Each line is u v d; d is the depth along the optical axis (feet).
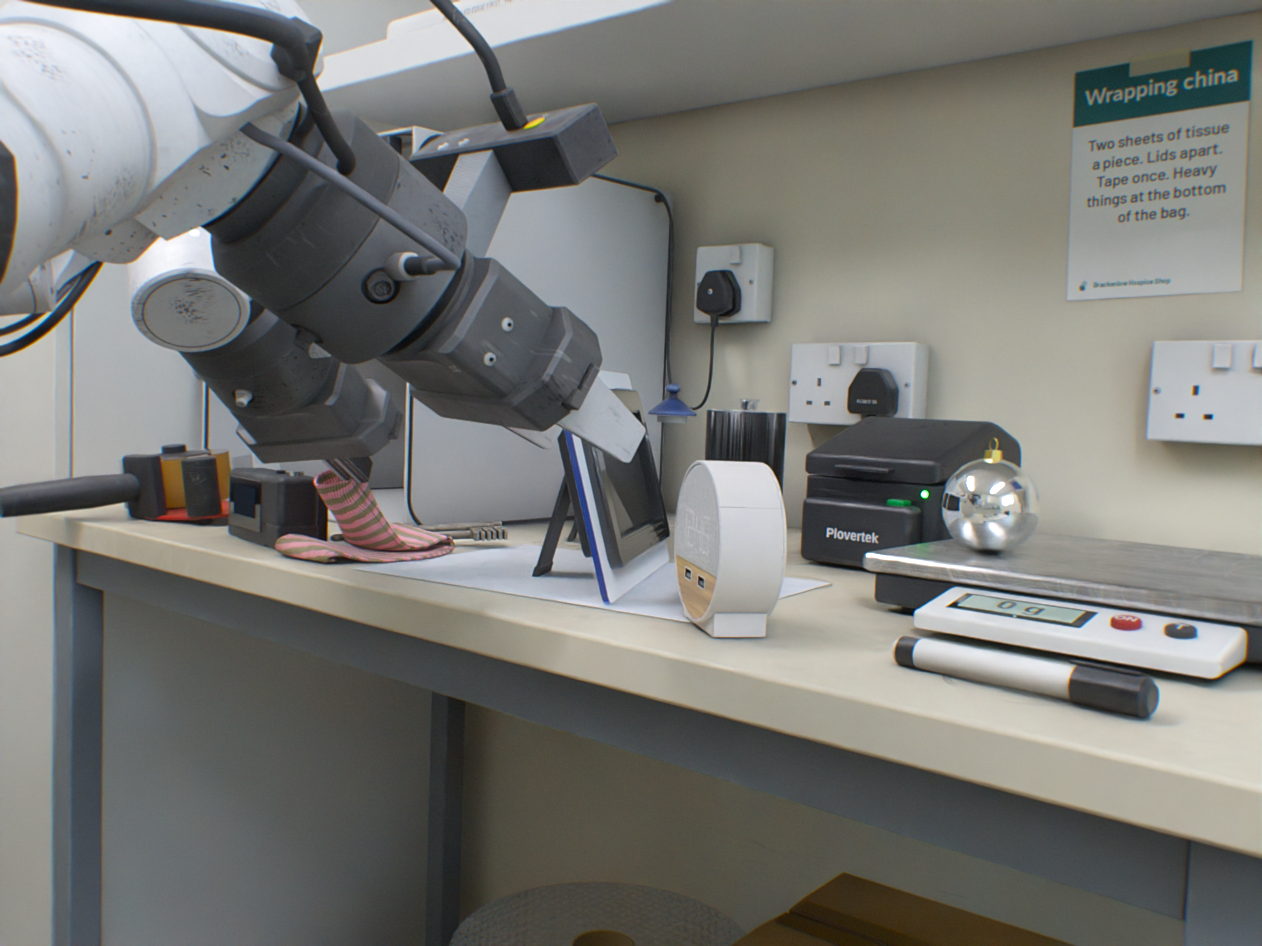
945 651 1.903
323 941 5.076
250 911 4.786
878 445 3.200
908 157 3.832
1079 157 3.459
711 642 2.113
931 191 3.781
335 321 1.556
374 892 5.273
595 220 4.065
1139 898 1.604
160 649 4.407
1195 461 3.267
